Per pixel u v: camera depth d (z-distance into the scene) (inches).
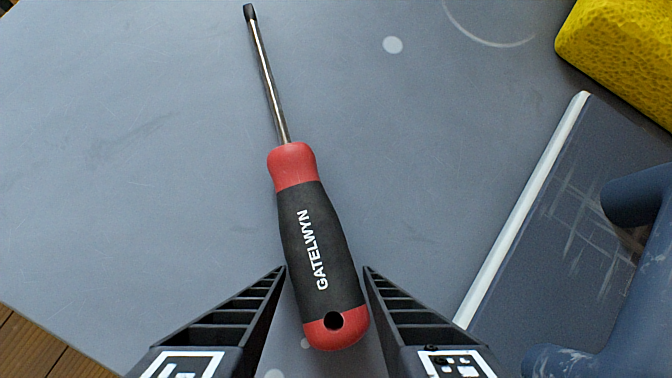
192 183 7.96
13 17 8.35
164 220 7.68
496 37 10.06
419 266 8.17
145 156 7.96
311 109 8.77
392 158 8.73
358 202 8.35
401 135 8.92
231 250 7.72
